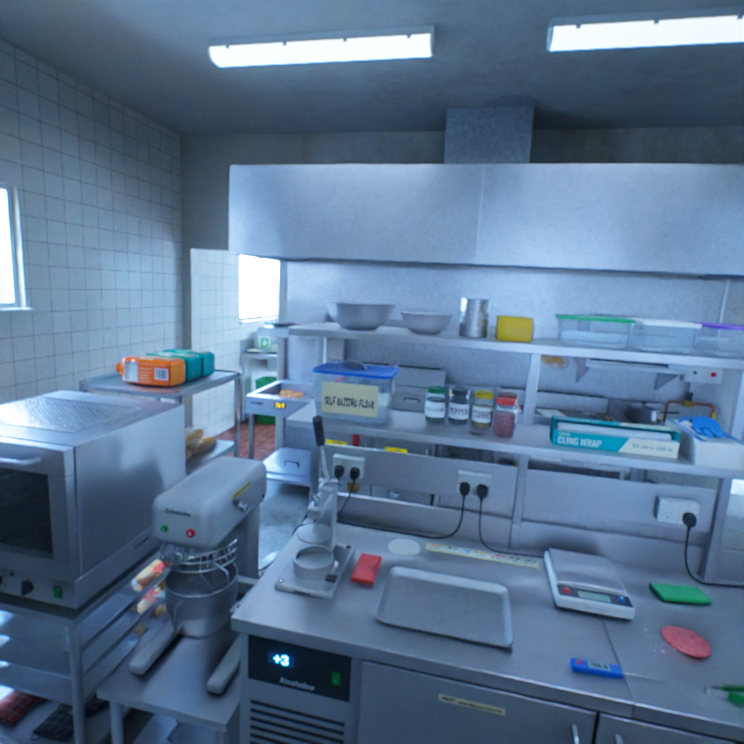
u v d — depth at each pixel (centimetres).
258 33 254.7
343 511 185.7
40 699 178.7
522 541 171.9
